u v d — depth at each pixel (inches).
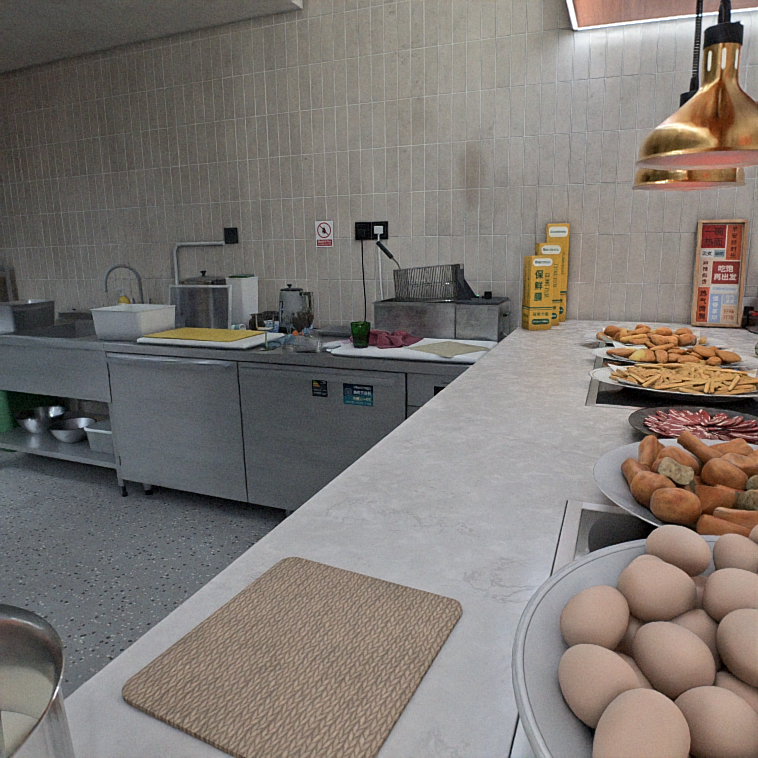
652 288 97.05
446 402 50.54
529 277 89.53
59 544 97.72
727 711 11.86
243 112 118.64
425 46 102.42
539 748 12.13
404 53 104.05
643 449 31.27
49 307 134.57
